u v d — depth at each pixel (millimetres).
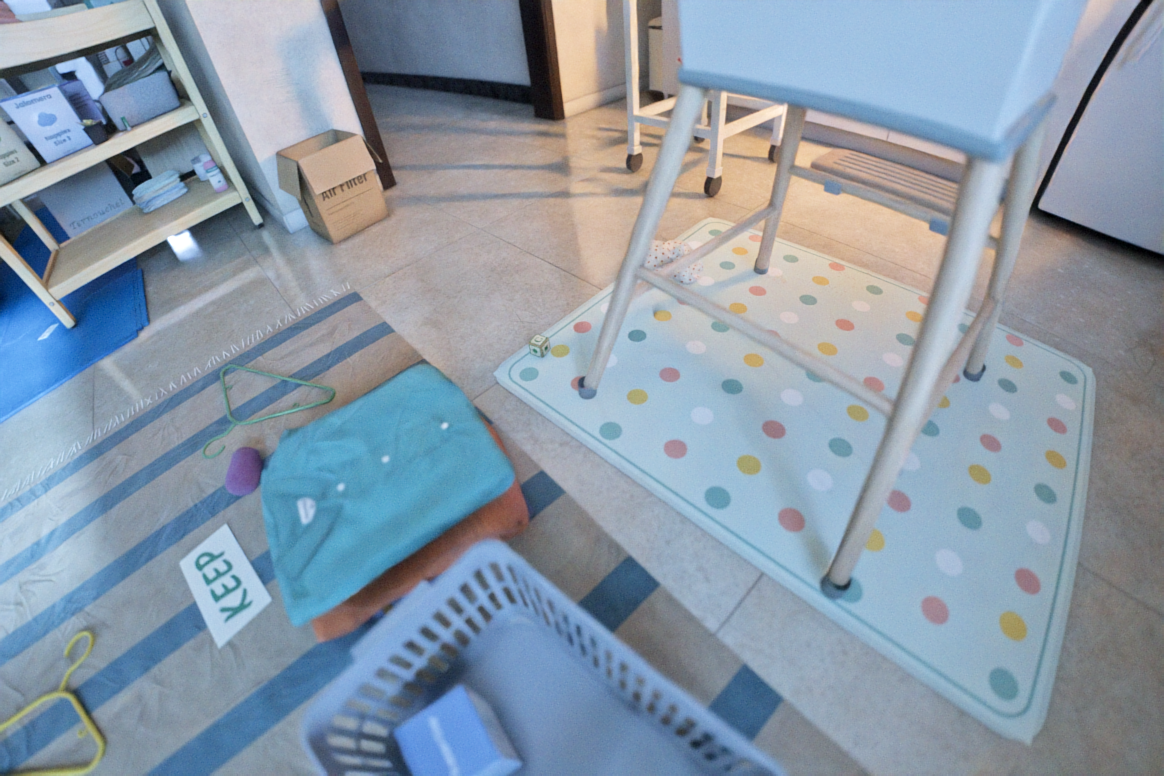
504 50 2361
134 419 993
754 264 1154
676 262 810
